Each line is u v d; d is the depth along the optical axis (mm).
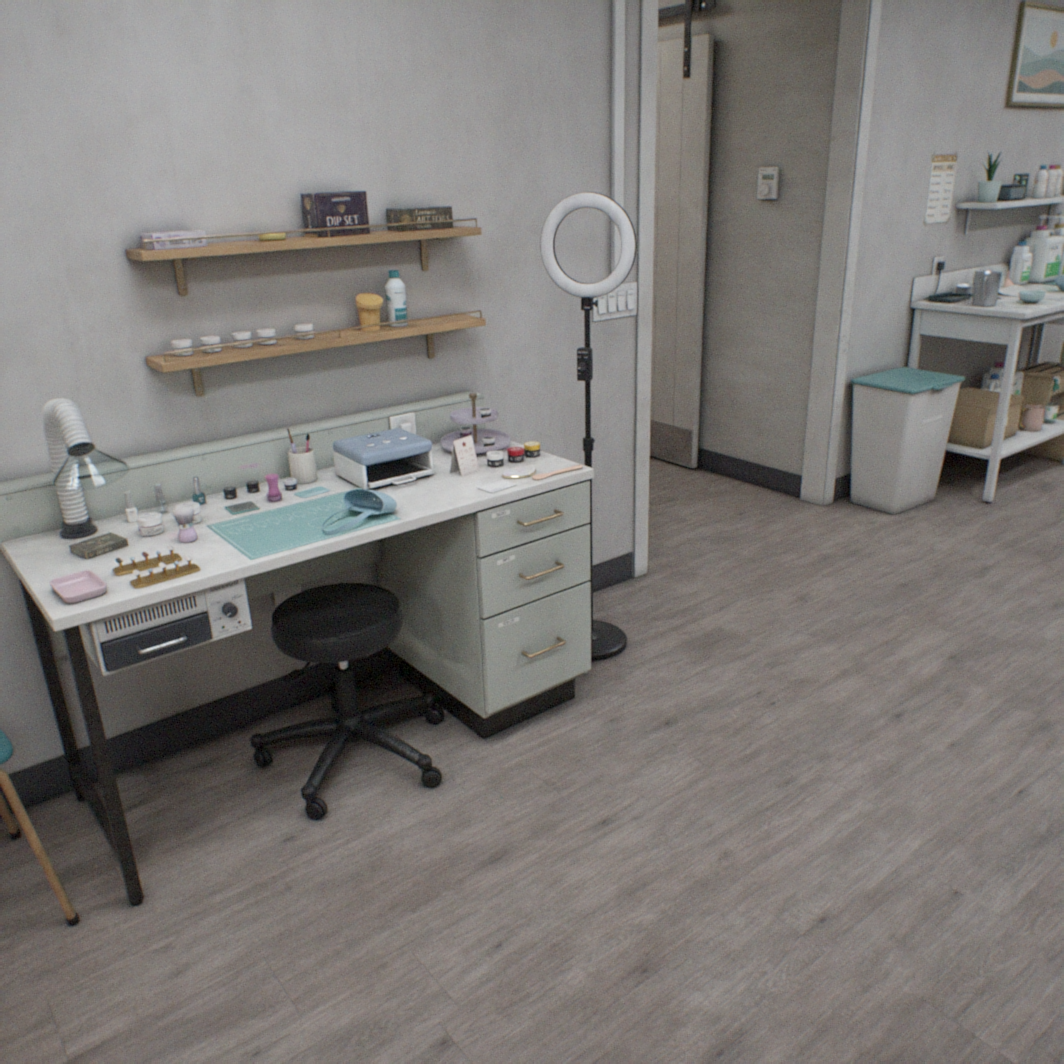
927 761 2522
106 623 1868
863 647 3120
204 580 1946
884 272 4199
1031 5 4296
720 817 2331
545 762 2567
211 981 1900
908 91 3938
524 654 2584
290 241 2329
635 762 2555
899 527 4122
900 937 1956
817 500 4418
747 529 4151
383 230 2622
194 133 2245
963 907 2029
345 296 2606
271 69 2314
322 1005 1837
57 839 2324
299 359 2573
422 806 2404
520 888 2121
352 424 2642
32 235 2094
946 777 2455
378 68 2482
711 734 2670
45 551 2104
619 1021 1783
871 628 3244
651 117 3096
